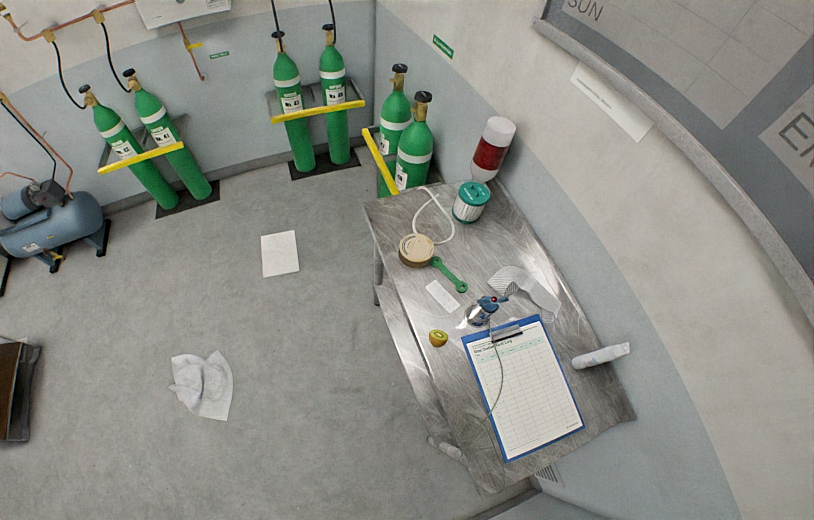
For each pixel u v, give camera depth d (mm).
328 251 1787
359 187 2034
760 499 303
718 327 390
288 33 1323
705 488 416
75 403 1217
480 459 597
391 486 1221
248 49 1320
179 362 1409
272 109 1703
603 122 512
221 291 1622
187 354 1434
